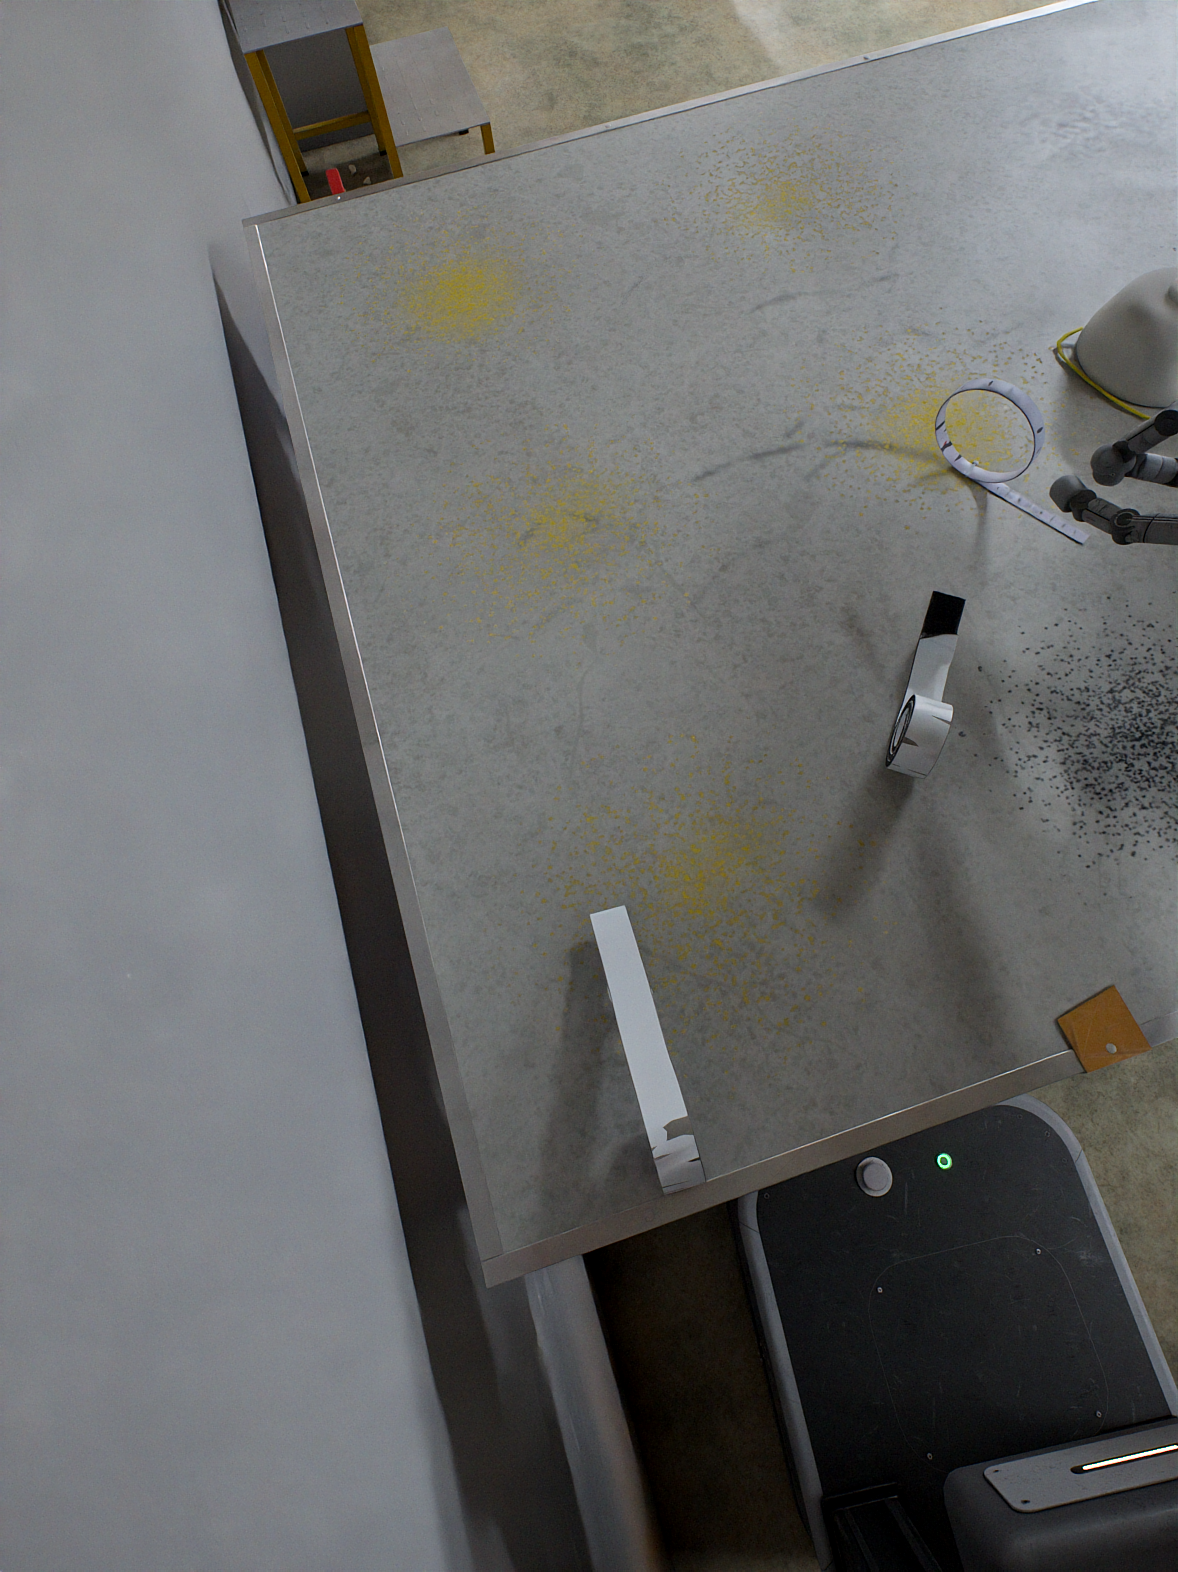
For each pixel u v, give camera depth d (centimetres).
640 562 64.6
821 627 61.4
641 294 76.1
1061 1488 38.8
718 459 68.1
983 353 70.9
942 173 80.2
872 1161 109.5
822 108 85.1
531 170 84.0
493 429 70.8
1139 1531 35.8
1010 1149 109.3
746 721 58.8
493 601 64.0
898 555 63.5
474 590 64.5
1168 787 55.2
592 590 63.9
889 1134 48.0
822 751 57.6
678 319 74.6
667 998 51.8
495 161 84.8
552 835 56.4
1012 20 88.9
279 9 180.8
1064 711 57.7
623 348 73.6
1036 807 55.2
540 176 83.5
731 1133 48.6
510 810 57.2
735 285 75.9
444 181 84.1
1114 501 64.3
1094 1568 35.2
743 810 56.3
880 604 61.9
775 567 63.7
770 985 51.7
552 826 56.6
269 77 214.9
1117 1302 102.1
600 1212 47.4
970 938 52.1
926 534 64.1
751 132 84.3
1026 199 78.1
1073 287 73.3
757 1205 108.4
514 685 61.0
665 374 72.1
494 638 62.7
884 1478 96.8
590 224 80.3
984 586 62.0
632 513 66.5
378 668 62.3
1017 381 69.5
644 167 83.1
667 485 67.4
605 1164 48.3
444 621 63.6
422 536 66.8
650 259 77.9
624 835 56.1
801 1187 108.9
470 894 55.1
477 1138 49.3
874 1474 97.0
